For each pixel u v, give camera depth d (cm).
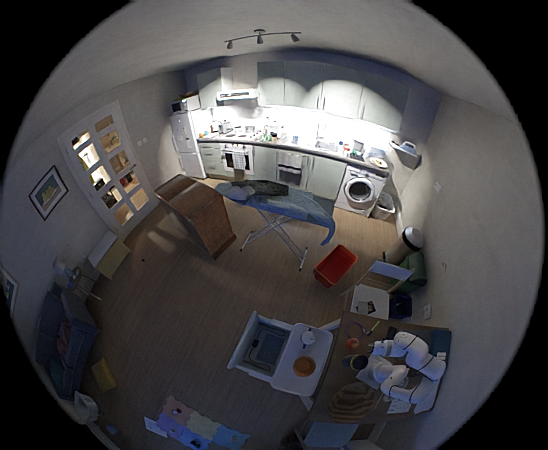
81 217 129.4
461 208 87.7
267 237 221.4
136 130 172.0
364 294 124.7
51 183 66.2
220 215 174.8
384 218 236.8
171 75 166.5
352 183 210.8
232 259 200.1
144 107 162.2
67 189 95.2
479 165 55.3
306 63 127.1
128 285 168.4
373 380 57.8
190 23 31.5
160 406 79.2
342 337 81.0
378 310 114.2
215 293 172.0
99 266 147.2
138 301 156.7
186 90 216.8
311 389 61.5
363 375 62.5
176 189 167.9
